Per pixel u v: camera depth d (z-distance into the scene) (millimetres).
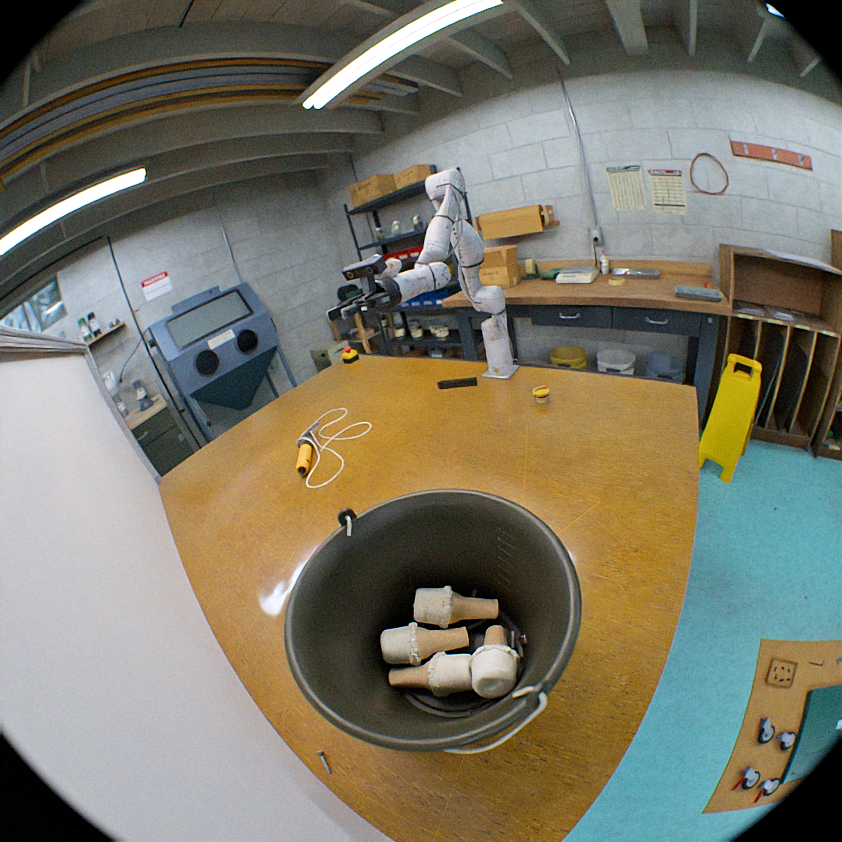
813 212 601
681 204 1227
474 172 1919
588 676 322
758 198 860
